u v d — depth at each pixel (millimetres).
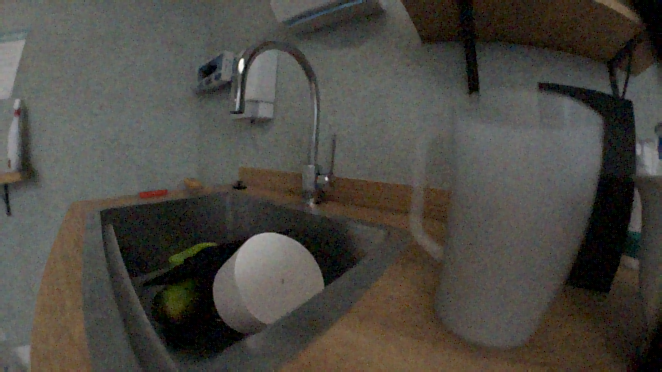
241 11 762
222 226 575
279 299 256
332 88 547
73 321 79
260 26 694
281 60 645
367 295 169
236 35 788
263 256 280
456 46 348
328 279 404
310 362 102
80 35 441
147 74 758
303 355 107
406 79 431
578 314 78
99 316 95
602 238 92
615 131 71
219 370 87
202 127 993
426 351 103
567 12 100
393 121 464
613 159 78
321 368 98
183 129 961
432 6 256
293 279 286
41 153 437
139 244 399
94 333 79
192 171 1035
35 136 400
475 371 78
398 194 447
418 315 139
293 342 115
